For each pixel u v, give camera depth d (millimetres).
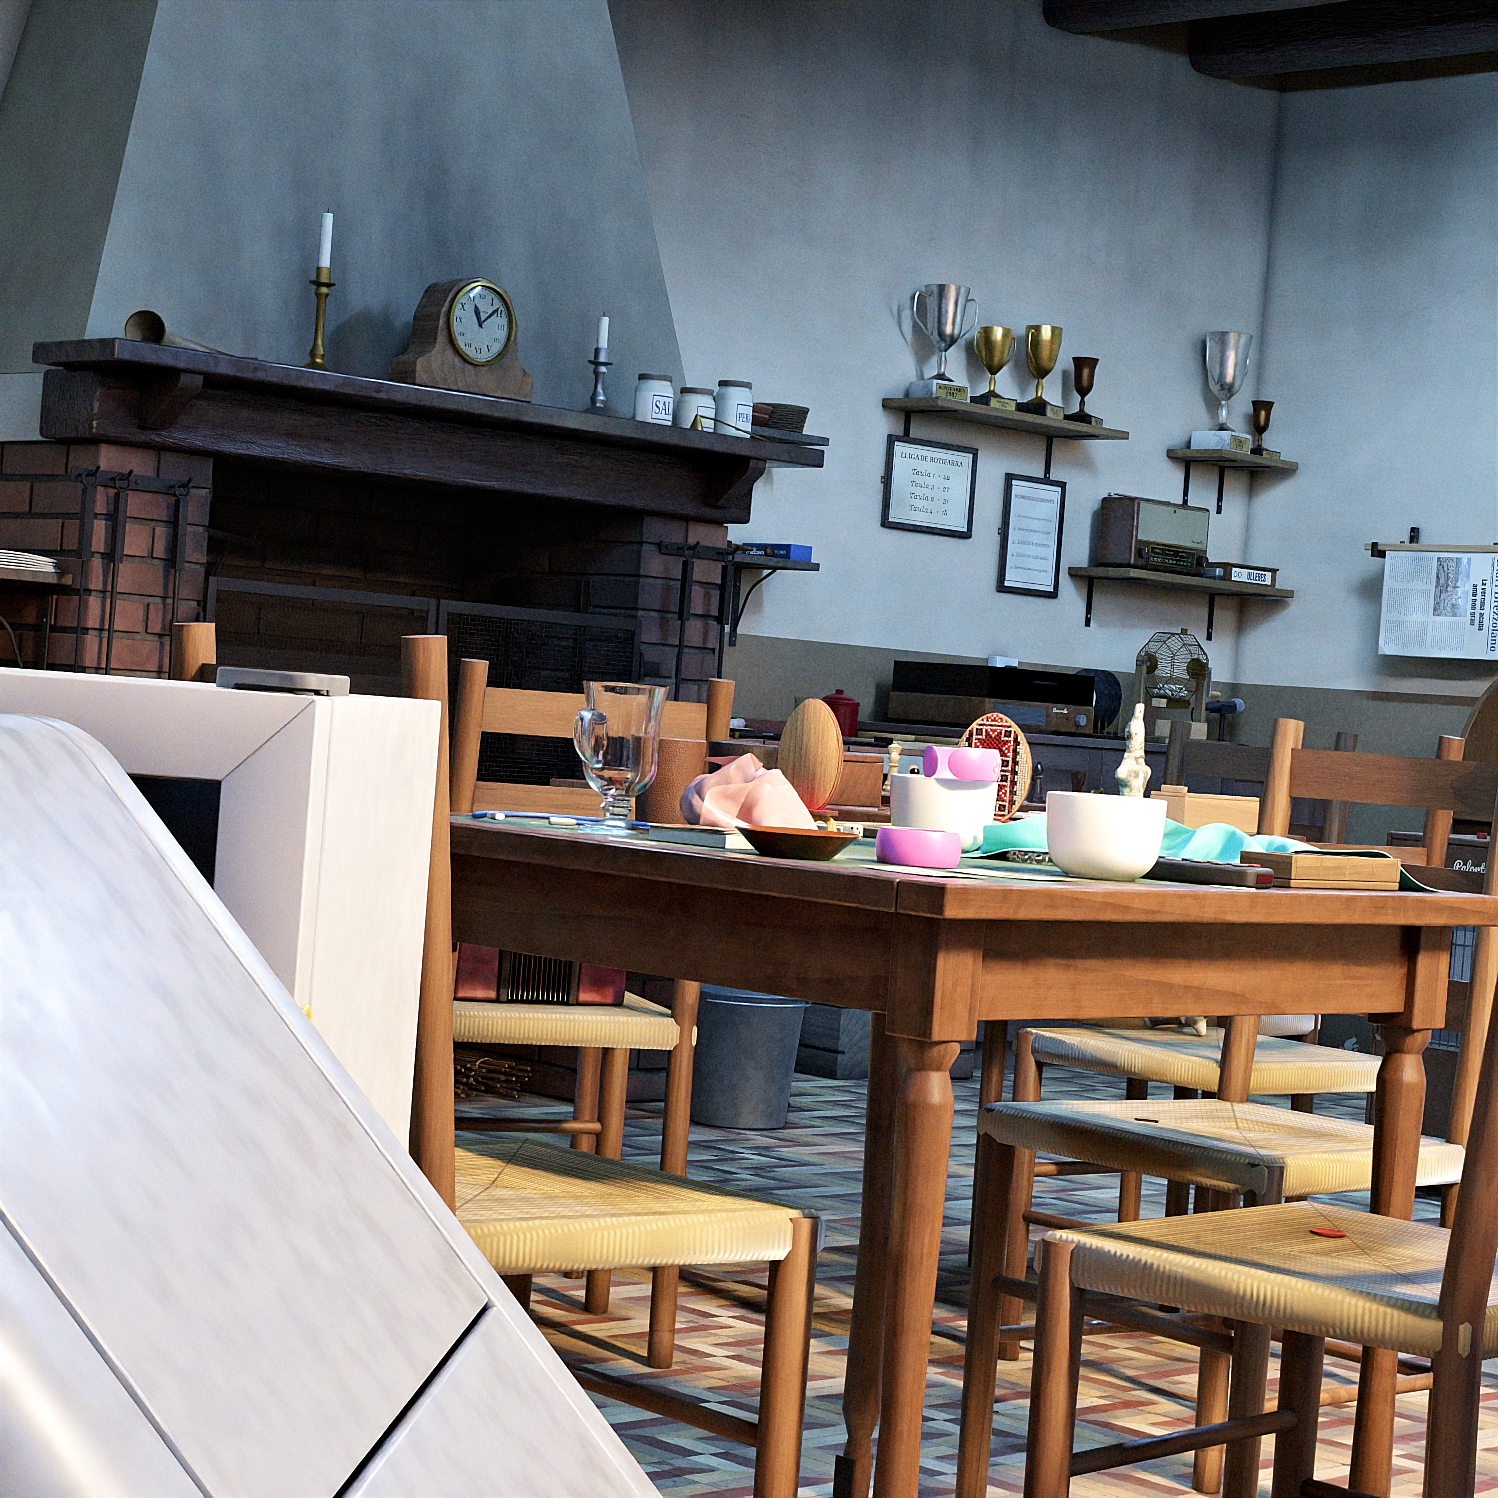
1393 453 9038
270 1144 710
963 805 3072
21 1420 501
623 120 6977
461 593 7253
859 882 2560
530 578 7072
